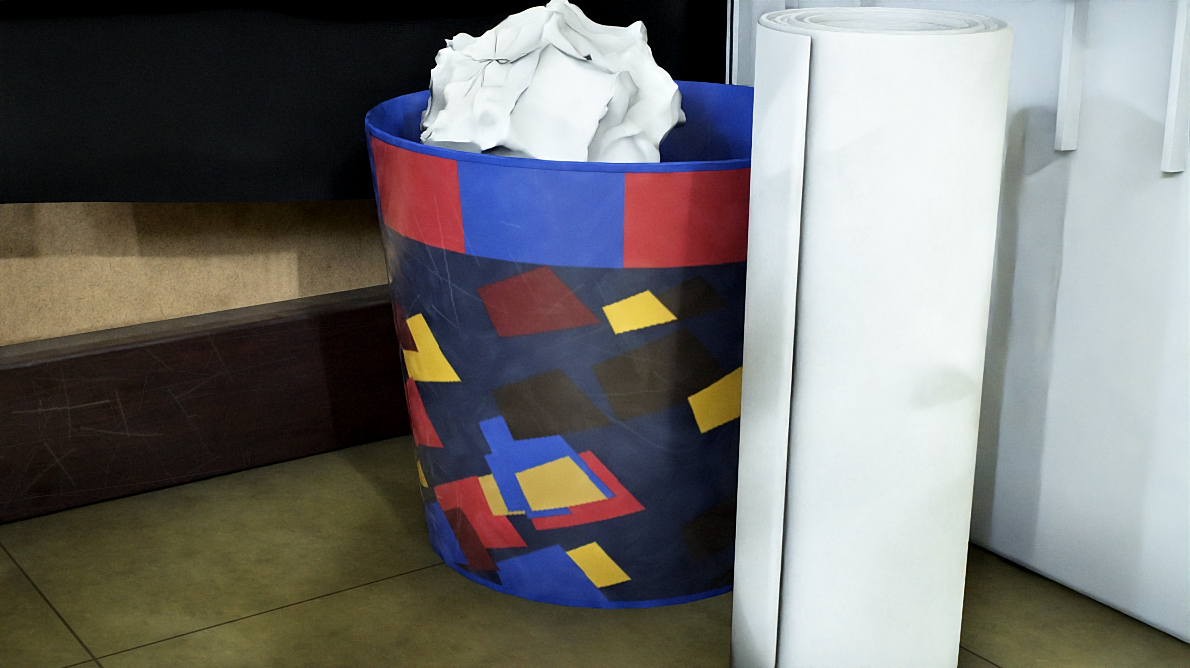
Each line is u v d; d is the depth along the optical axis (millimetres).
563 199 623
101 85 711
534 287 642
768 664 601
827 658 592
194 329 809
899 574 582
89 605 695
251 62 747
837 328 556
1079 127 666
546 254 634
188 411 813
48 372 766
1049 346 701
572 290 638
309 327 841
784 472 576
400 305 705
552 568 694
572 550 687
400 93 796
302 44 760
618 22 861
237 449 834
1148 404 664
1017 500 733
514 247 638
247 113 752
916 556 582
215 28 731
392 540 762
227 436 829
